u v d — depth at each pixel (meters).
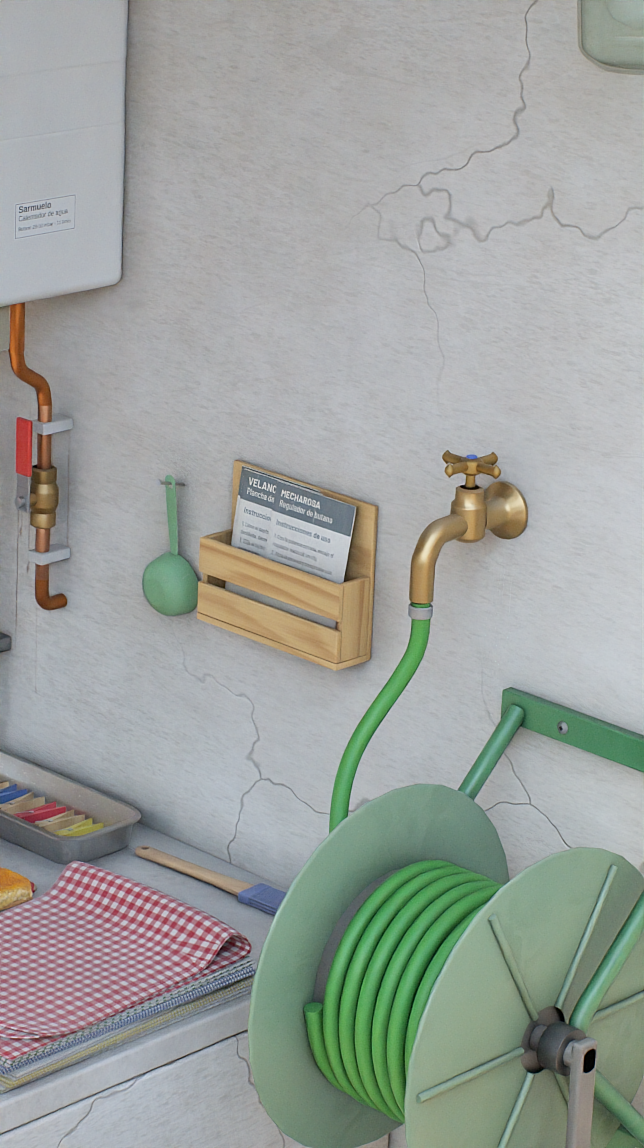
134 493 3.432
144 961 3.124
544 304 2.996
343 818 3.018
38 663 3.595
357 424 3.189
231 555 3.275
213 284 3.288
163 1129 3.098
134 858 3.439
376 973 2.884
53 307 3.461
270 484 3.267
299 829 3.360
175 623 3.428
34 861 3.422
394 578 3.196
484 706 3.147
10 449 3.555
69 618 3.544
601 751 3.037
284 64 3.161
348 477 3.212
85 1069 3.003
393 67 3.066
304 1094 2.971
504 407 3.054
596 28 2.894
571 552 3.033
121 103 3.310
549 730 3.077
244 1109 3.176
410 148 3.071
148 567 3.392
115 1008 3.034
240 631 3.288
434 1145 2.817
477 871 3.073
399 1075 2.874
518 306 3.018
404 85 3.061
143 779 3.512
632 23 2.866
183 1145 3.125
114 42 3.282
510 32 2.961
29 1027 2.982
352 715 3.274
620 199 2.912
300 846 3.364
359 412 3.184
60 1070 2.997
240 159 3.227
